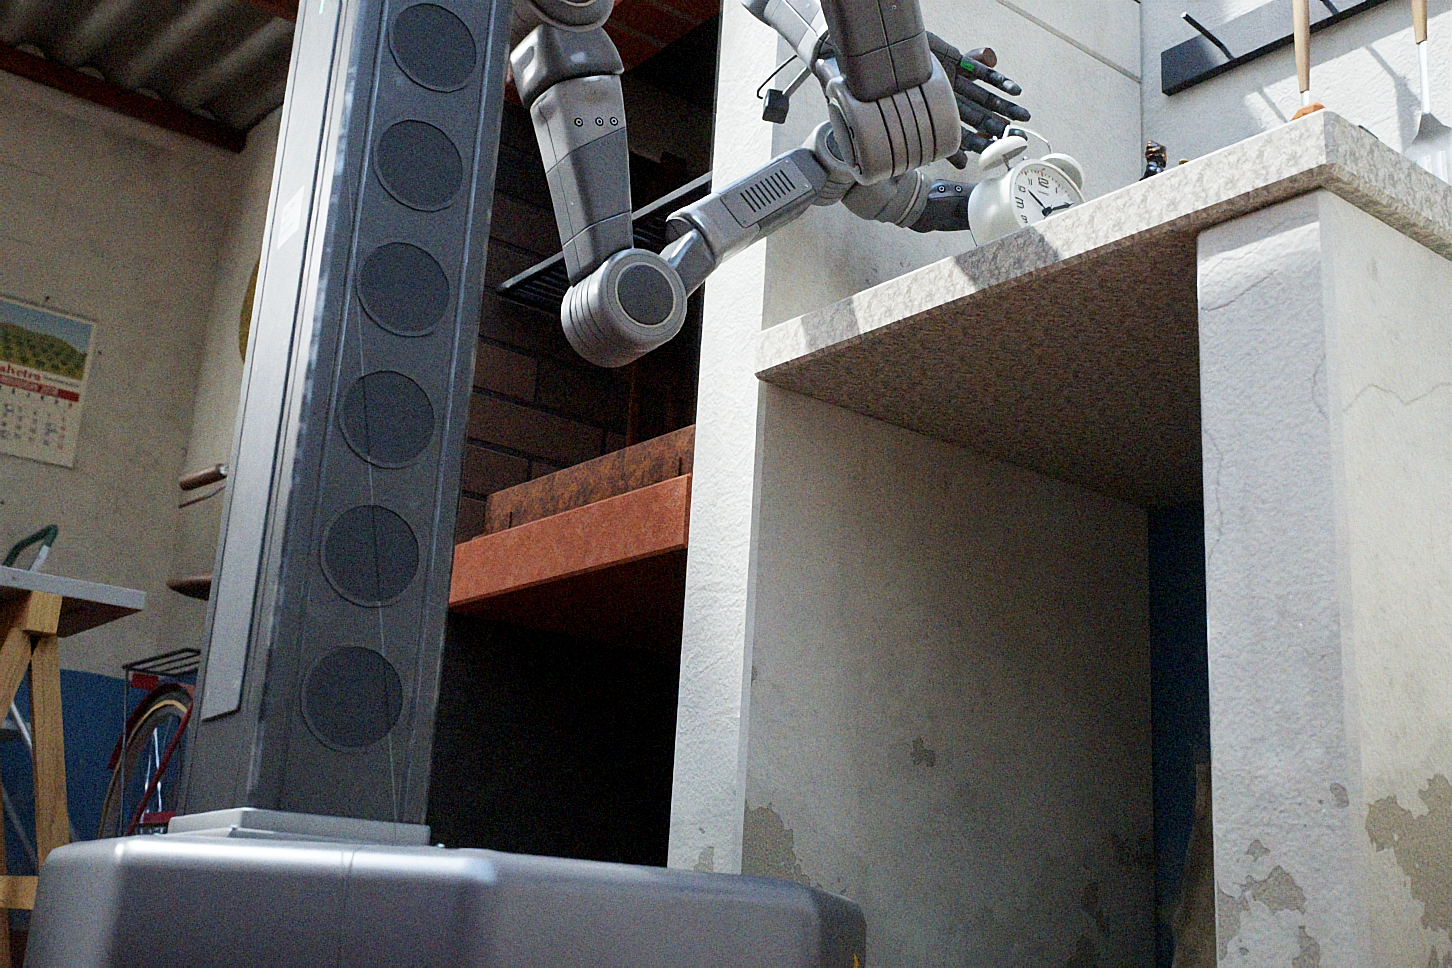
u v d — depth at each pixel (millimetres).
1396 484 1103
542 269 2067
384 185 1030
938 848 1617
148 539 4719
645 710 2199
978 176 1860
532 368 2187
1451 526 1140
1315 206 1122
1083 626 1824
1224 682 1094
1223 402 1146
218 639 1019
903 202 1608
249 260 4784
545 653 2116
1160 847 1831
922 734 1633
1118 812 1801
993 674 1716
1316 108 1173
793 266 1645
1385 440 1105
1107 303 1347
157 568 4719
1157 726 1871
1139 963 1775
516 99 2251
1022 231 1325
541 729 2090
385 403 999
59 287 4696
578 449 2209
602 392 2253
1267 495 1100
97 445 4678
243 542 1014
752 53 1733
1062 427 1661
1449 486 1149
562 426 2200
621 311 1406
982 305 1368
